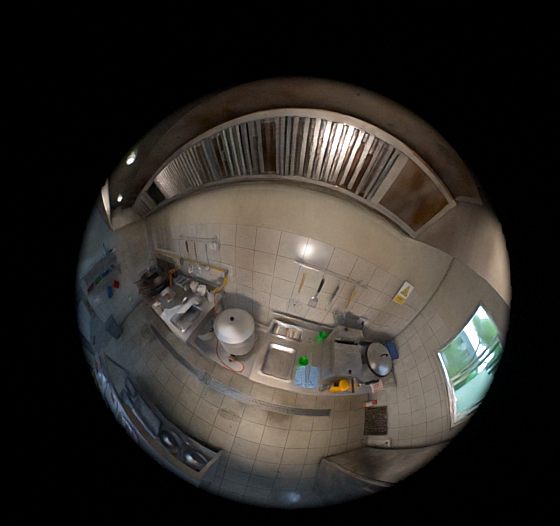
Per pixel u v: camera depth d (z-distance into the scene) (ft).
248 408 2.584
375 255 2.234
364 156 0.520
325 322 3.872
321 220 2.091
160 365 1.968
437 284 1.859
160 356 2.279
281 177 1.311
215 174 1.094
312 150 0.702
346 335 2.757
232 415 2.091
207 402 2.093
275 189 1.783
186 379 2.378
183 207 1.959
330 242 2.347
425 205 0.558
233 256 2.977
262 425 2.095
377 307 3.094
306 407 3.083
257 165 1.066
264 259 2.895
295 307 3.690
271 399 3.178
